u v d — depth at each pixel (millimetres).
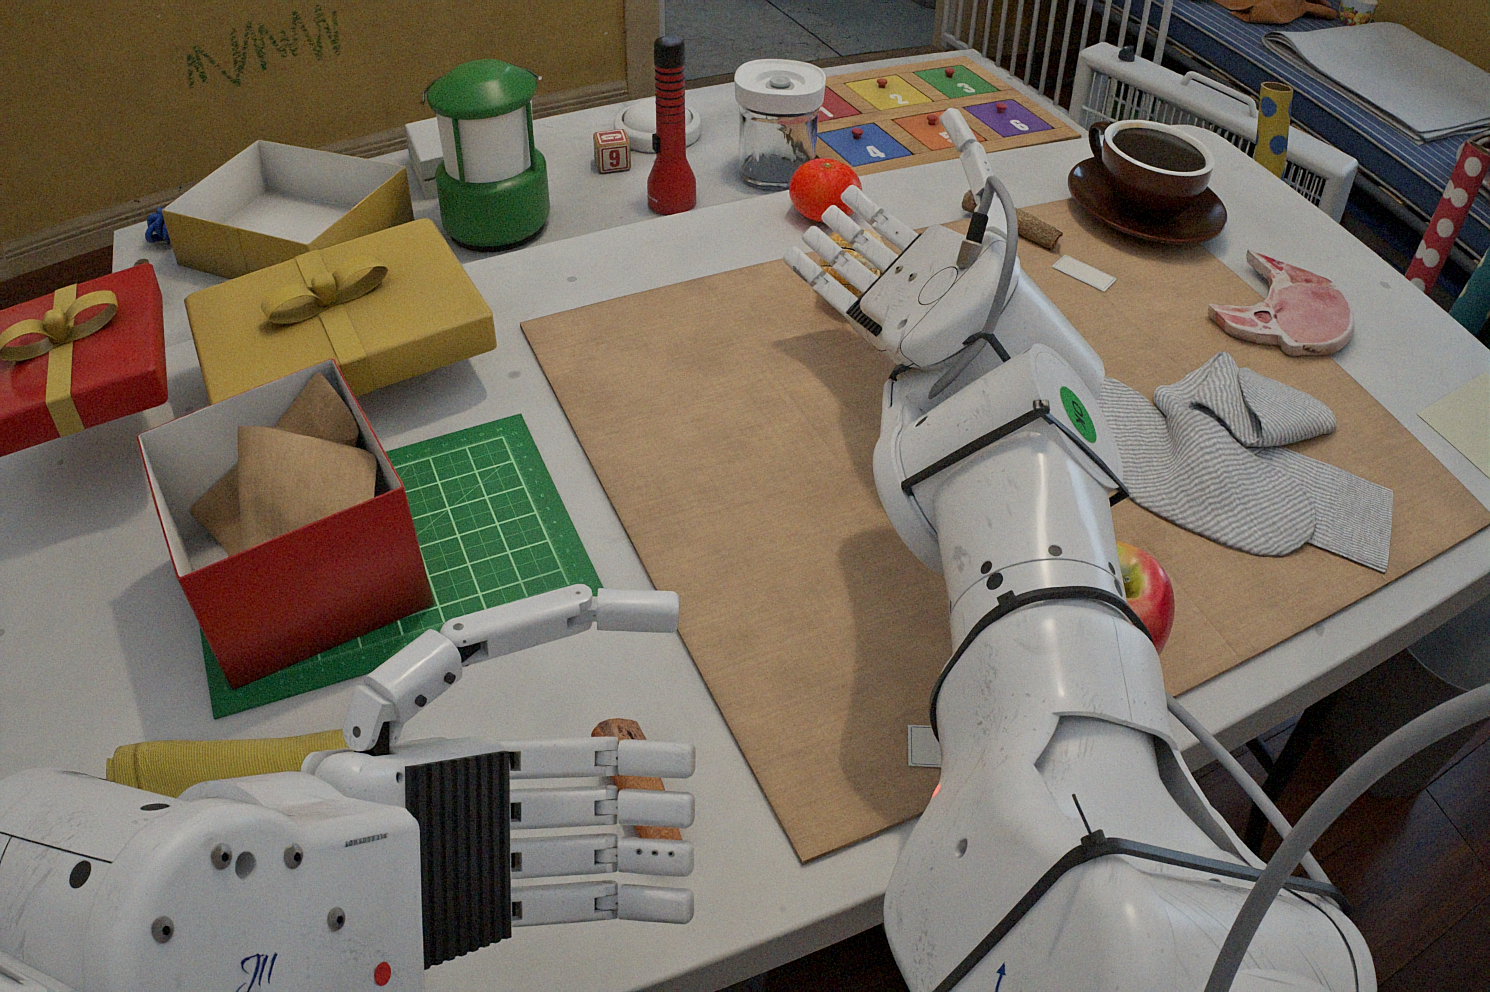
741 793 584
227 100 2264
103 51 2057
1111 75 1807
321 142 2432
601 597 412
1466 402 812
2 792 270
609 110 1204
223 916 241
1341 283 928
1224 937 291
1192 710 614
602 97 2639
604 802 449
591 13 2488
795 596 672
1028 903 316
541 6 2427
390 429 780
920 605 666
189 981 229
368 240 834
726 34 3054
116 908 219
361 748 365
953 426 519
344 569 611
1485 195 1708
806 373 815
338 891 277
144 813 253
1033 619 420
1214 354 839
